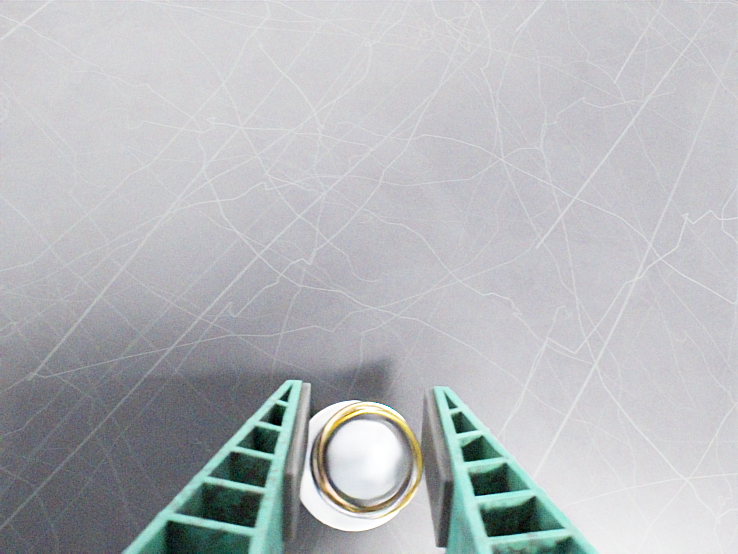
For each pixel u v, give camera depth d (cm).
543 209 17.4
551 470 15.0
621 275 16.9
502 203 17.3
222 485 9.4
